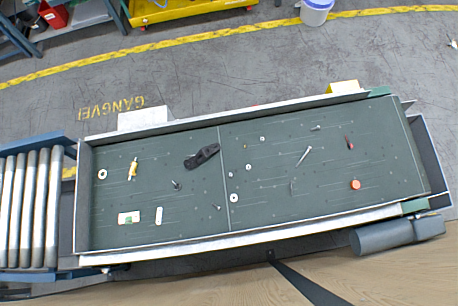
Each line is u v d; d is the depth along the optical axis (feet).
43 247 3.131
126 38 7.752
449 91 6.325
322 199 2.981
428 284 1.281
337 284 1.919
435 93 6.337
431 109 6.195
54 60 7.758
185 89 6.945
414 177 2.965
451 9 7.312
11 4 7.713
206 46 7.379
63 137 3.515
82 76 7.411
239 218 2.984
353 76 6.683
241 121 3.398
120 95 7.054
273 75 6.875
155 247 2.927
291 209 2.972
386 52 6.870
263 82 6.827
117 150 3.399
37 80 7.553
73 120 6.917
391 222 2.966
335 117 3.312
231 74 6.990
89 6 7.306
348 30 7.209
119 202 3.158
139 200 3.148
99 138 3.266
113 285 4.402
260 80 6.855
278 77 6.842
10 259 3.021
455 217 5.256
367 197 2.942
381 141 3.154
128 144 3.415
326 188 3.019
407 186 2.938
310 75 6.788
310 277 2.470
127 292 3.323
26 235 3.137
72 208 4.993
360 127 3.239
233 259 5.428
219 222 2.987
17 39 7.210
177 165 3.262
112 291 3.560
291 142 3.245
